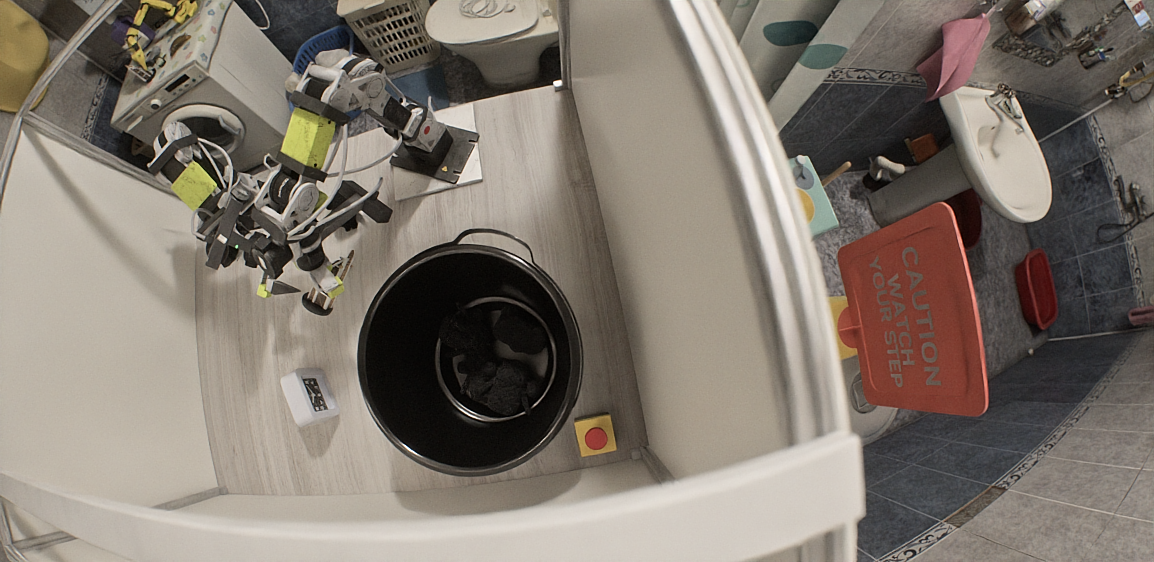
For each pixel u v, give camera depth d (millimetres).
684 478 489
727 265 249
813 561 140
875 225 1659
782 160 163
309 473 790
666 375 506
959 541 619
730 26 558
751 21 482
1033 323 1496
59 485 311
